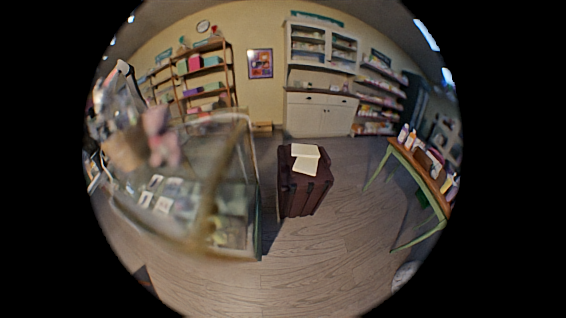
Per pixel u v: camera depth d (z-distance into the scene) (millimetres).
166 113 172
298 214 937
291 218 954
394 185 1019
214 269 503
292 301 304
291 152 885
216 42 1137
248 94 2017
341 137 2125
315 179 661
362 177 1263
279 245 743
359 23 1056
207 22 1089
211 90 1582
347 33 1072
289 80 1885
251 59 1644
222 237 338
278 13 1152
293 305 269
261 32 1373
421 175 329
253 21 1232
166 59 1313
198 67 1397
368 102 2067
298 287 411
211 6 878
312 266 554
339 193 1127
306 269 540
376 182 1147
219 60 1468
